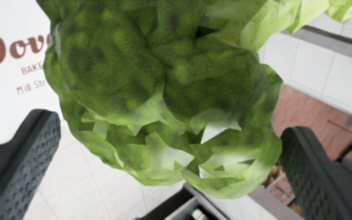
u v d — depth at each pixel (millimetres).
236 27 110
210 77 89
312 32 551
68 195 1777
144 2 92
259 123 106
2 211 83
